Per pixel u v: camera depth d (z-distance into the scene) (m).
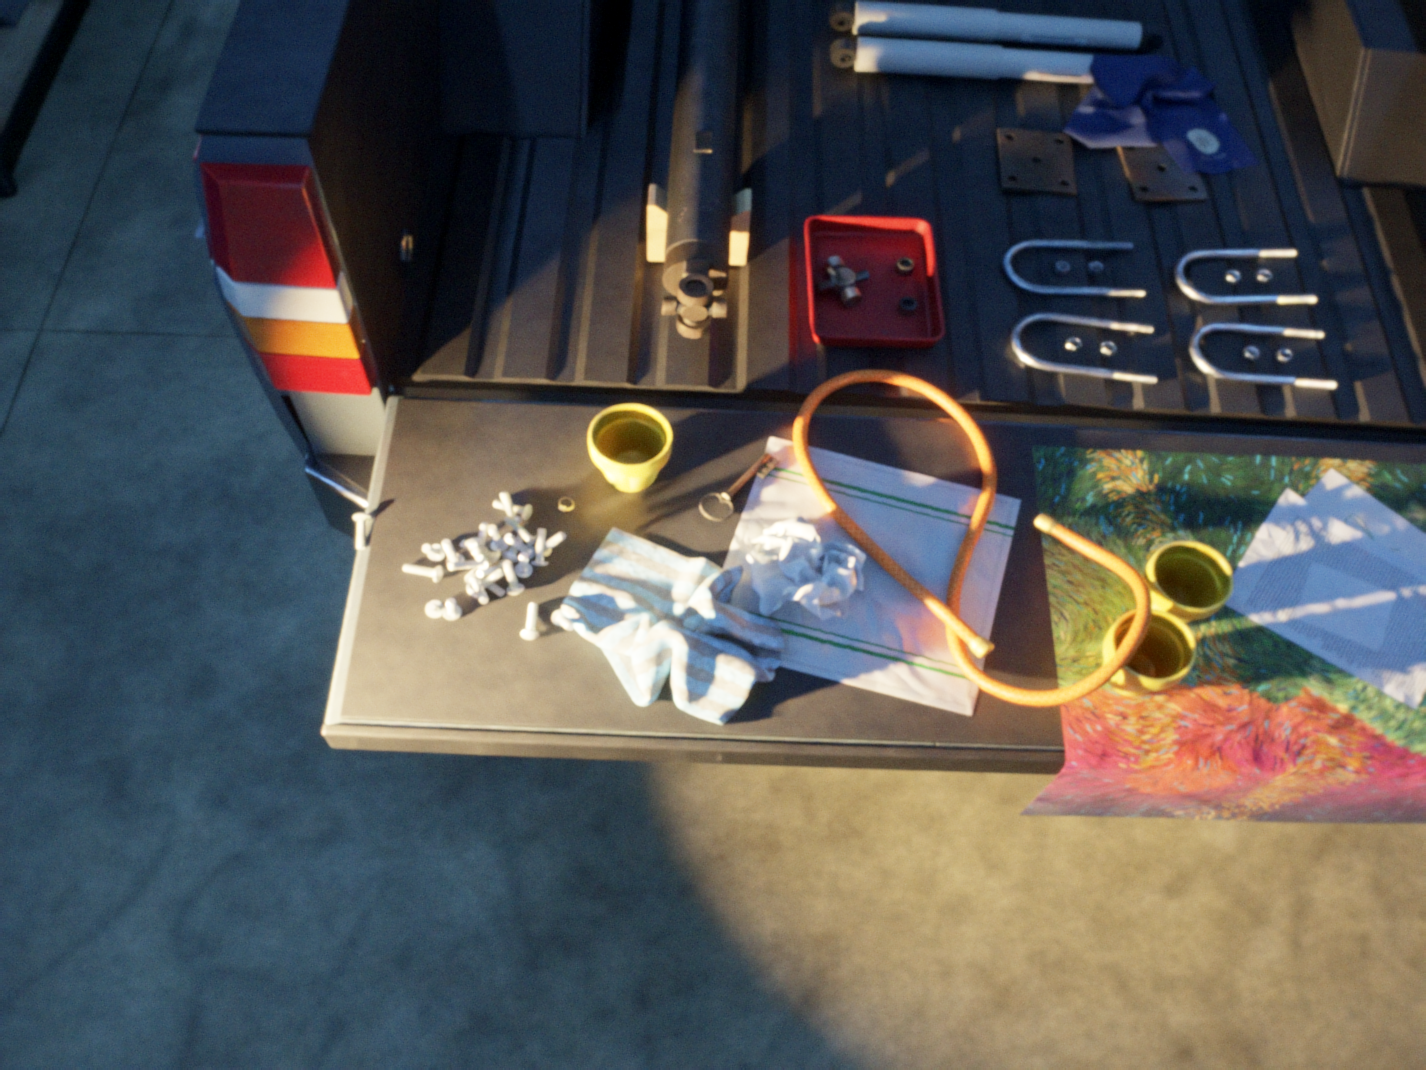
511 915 2.334
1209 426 1.900
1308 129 2.178
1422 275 2.019
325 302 1.594
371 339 1.735
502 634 1.643
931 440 1.817
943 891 2.386
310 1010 2.235
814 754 1.581
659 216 1.873
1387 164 2.118
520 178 2.048
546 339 1.880
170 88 3.370
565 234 1.985
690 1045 2.233
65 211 3.140
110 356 2.922
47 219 3.125
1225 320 1.951
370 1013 2.237
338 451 1.943
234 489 2.758
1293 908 2.390
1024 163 2.089
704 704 1.597
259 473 2.781
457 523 1.721
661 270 1.963
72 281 3.029
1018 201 2.067
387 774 2.457
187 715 2.499
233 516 2.725
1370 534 1.767
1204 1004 2.296
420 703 1.592
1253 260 2.021
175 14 3.522
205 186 1.450
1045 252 2.004
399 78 1.797
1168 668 1.609
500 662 1.624
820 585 1.633
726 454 1.792
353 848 2.383
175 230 3.119
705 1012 2.262
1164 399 1.871
